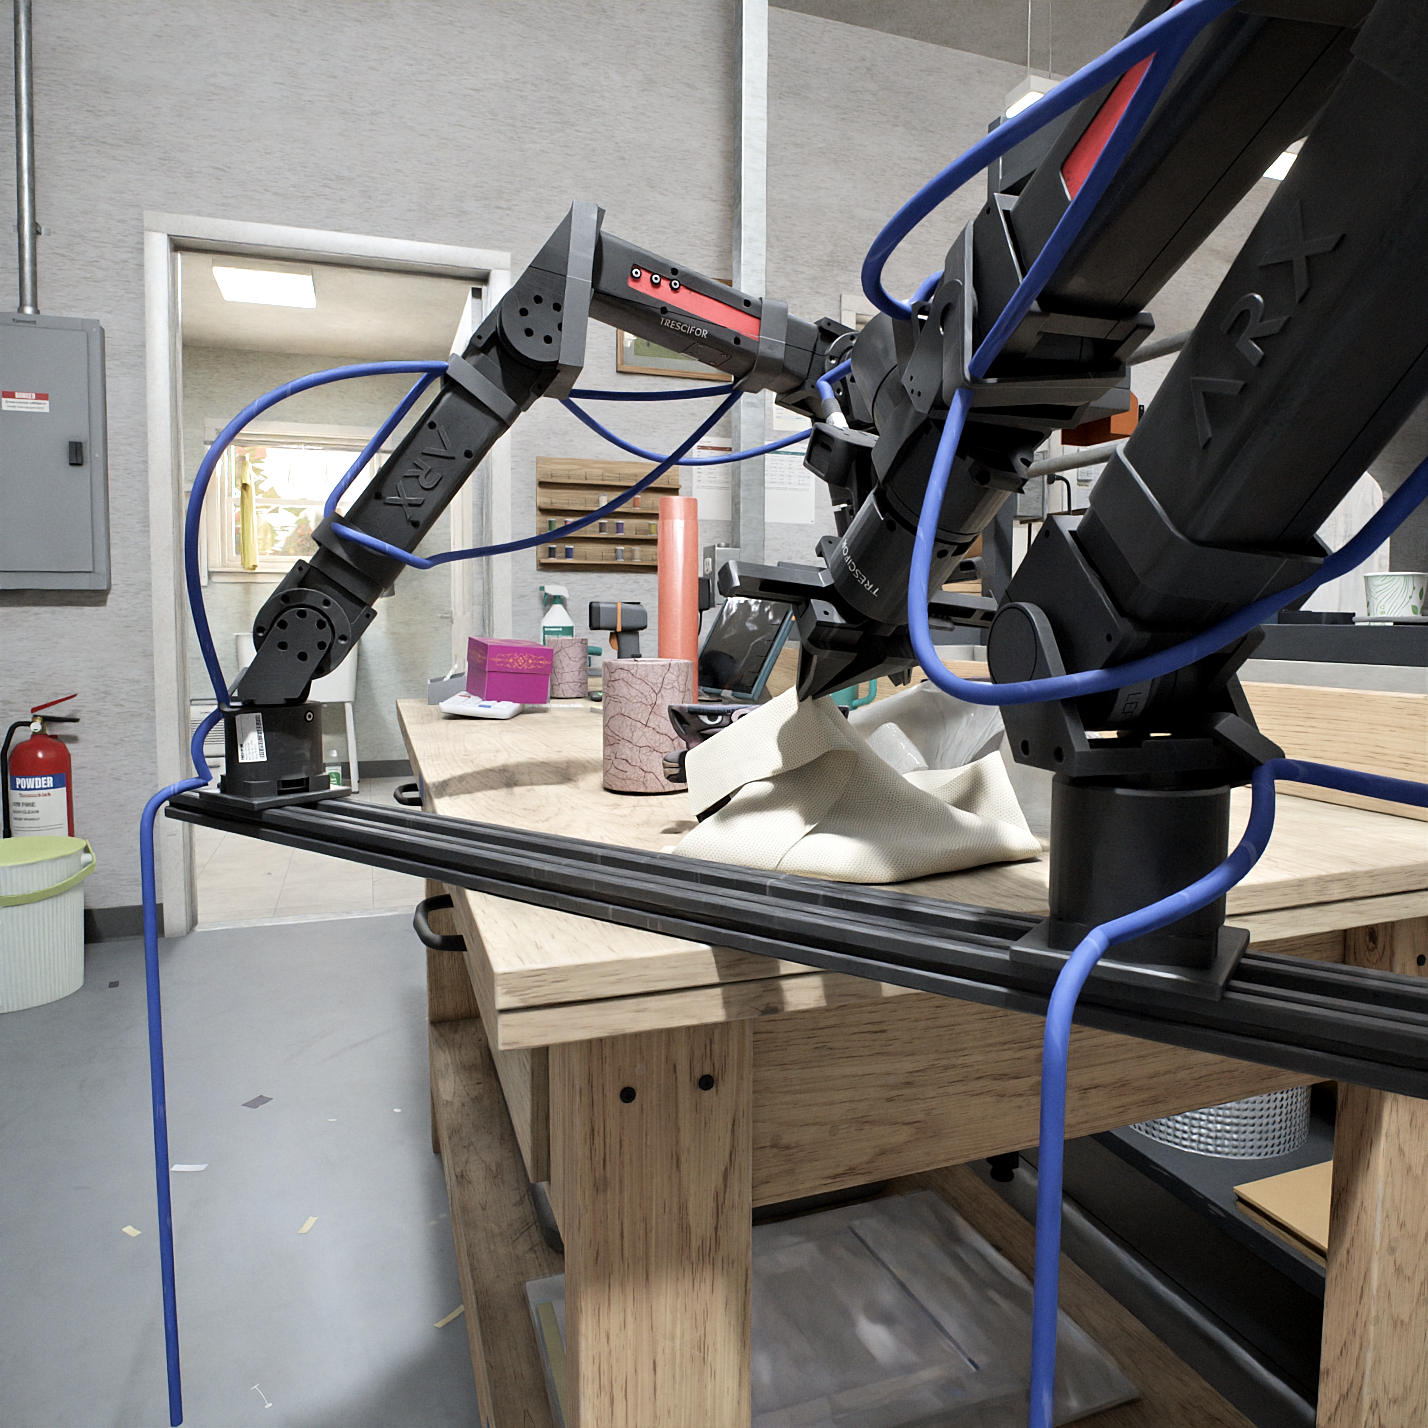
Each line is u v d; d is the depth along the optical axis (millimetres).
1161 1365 941
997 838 581
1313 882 565
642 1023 432
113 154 2776
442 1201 1622
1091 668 338
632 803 779
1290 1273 1141
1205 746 348
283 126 2923
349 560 657
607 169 3264
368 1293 1393
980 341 402
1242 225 4204
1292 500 297
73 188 2748
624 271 718
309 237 2955
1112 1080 623
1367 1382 674
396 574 674
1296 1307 1371
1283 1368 1258
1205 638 323
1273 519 302
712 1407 499
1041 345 399
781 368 769
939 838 582
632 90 3274
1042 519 1638
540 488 3244
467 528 3526
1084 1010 349
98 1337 1293
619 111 3264
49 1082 2012
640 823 703
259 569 5637
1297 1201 1199
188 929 2979
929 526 388
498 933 454
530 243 3195
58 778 2708
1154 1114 638
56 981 2443
